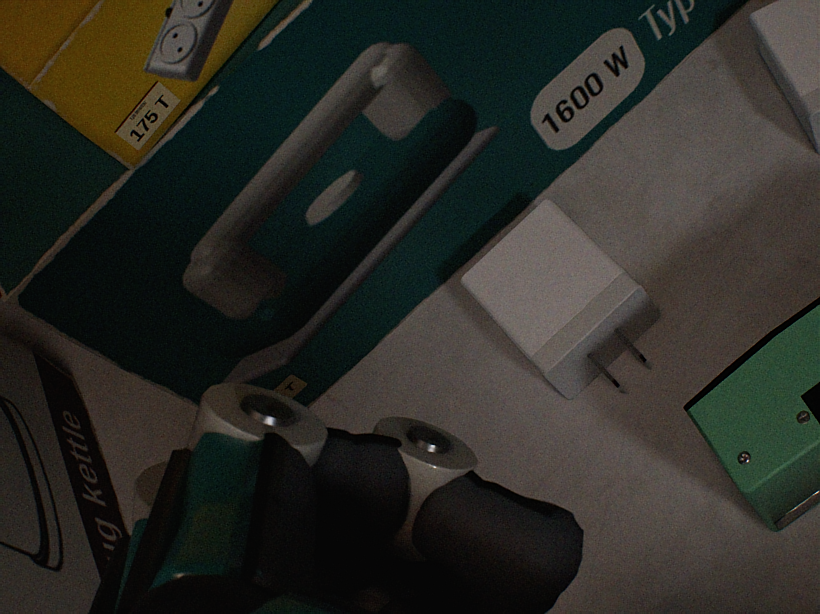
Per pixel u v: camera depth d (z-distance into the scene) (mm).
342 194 359
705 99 398
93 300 330
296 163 339
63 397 475
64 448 444
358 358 423
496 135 380
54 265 313
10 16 290
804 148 369
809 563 308
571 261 364
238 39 303
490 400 389
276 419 69
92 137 288
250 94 312
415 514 75
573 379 364
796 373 275
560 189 414
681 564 329
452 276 421
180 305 352
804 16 359
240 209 339
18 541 367
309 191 350
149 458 458
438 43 337
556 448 368
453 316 413
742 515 326
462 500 74
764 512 290
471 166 384
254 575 51
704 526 331
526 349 359
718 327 358
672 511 338
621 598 334
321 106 329
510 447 377
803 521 315
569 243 368
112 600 70
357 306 401
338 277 385
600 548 345
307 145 336
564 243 369
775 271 355
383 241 385
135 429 470
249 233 348
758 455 271
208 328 366
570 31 364
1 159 346
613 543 343
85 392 496
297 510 60
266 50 305
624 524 344
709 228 375
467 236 409
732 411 280
